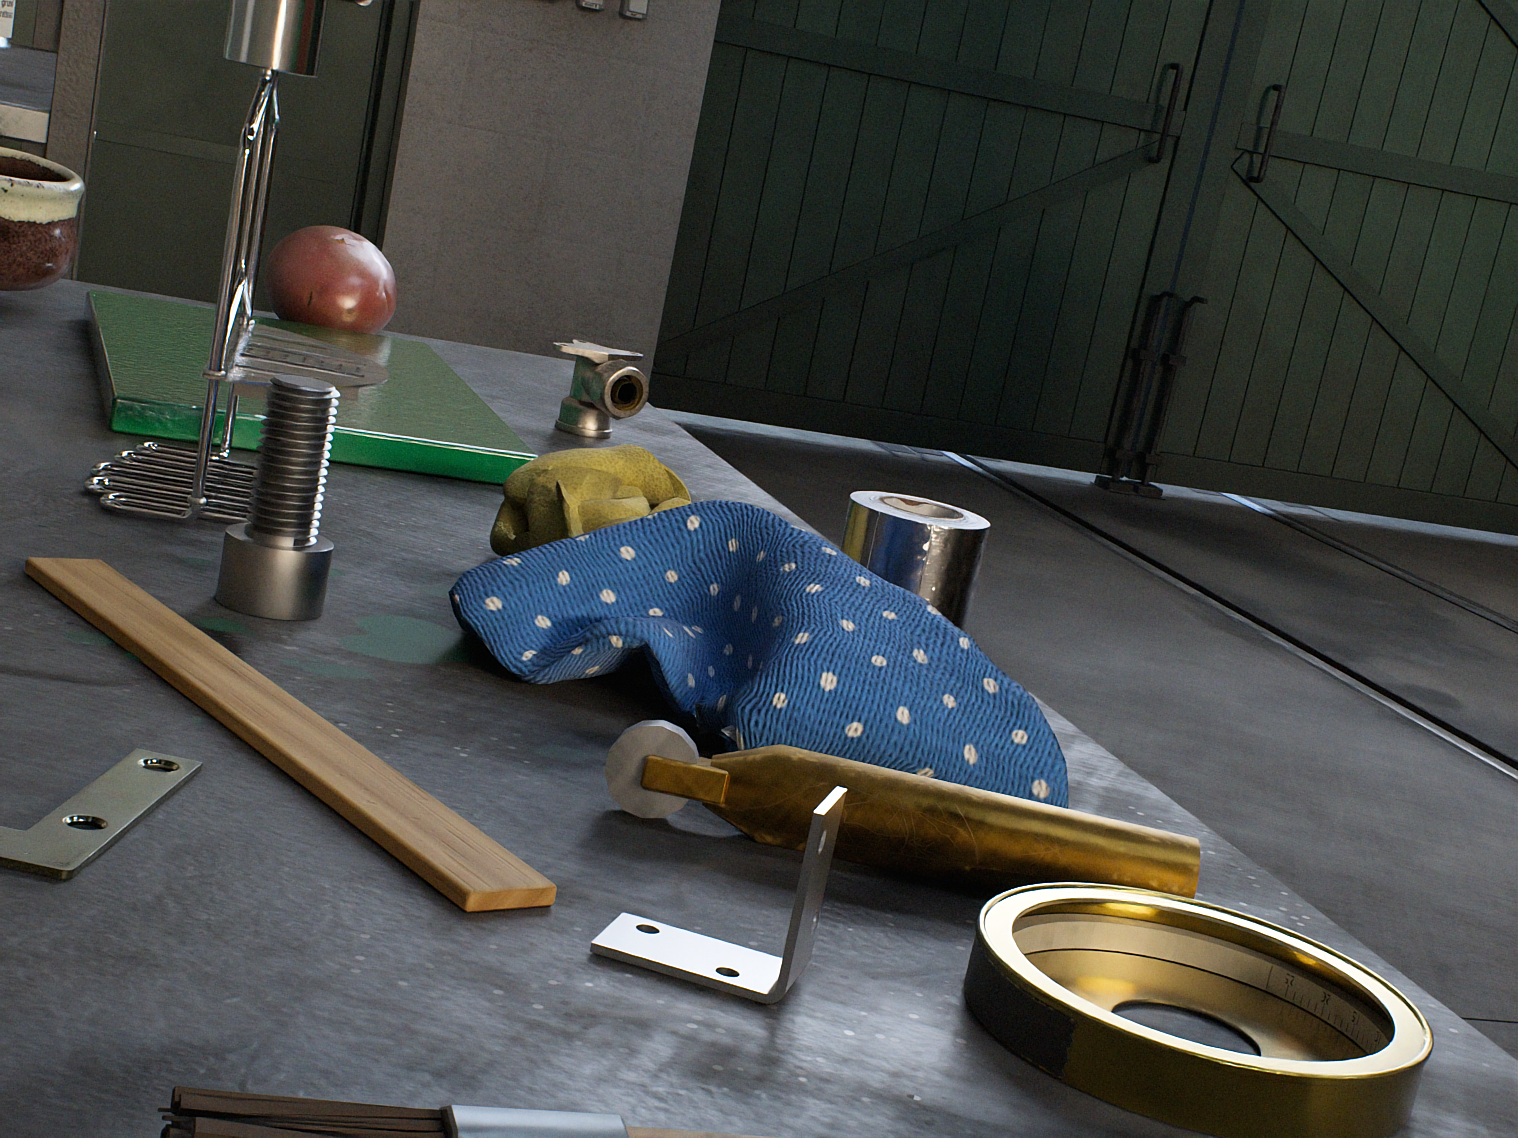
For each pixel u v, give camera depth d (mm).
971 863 536
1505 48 7444
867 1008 461
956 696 598
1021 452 7305
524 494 759
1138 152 7148
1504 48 7443
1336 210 7422
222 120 6255
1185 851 539
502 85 6243
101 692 558
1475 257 7620
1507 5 7388
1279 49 7212
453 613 697
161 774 505
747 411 6994
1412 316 7610
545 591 639
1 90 2052
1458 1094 482
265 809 503
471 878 473
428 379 1027
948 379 7180
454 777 549
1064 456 7353
